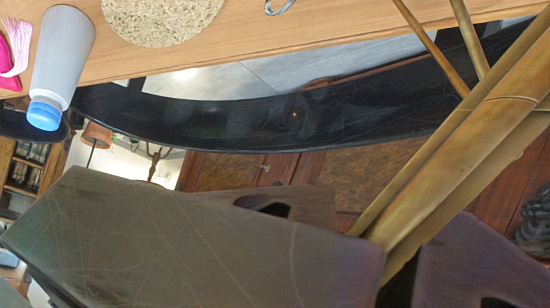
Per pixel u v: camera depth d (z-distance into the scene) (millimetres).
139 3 195
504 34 199
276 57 1034
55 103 245
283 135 354
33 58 324
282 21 182
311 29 181
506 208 626
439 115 228
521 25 192
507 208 625
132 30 224
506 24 703
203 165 1533
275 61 1054
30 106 249
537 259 570
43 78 235
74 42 231
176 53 243
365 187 867
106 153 2534
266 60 1063
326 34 182
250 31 197
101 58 284
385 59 905
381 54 891
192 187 1555
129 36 231
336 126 305
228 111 410
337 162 953
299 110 342
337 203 923
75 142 2400
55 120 249
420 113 241
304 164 1046
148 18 206
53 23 228
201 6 183
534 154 611
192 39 221
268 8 164
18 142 1874
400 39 824
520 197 613
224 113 413
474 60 74
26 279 1926
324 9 166
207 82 1310
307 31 184
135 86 459
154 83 1454
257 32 196
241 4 178
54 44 229
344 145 296
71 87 246
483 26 221
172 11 194
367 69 965
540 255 556
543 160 593
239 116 400
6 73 356
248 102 392
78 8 224
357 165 899
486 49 208
